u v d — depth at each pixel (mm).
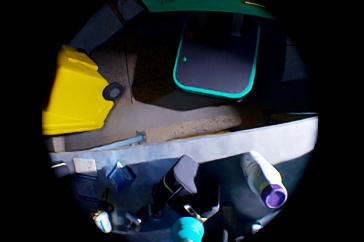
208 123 980
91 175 368
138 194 315
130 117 1197
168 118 1080
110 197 348
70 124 933
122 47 1220
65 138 1556
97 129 1338
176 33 1045
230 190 247
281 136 218
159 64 1097
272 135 223
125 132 1218
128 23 1199
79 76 782
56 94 708
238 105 913
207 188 200
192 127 1019
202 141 263
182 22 1027
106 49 1289
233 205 245
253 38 638
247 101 893
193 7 213
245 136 238
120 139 1239
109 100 1145
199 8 213
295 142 209
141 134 1156
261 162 173
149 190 305
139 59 1158
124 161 325
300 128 206
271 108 844
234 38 669
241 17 520
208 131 981
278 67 820
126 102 1208
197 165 251
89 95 955
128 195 326
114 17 1261
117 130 1248
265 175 147
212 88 714
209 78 717
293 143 211
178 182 178
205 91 727
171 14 1056
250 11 184
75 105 899
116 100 1246
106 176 339
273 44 822
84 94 909
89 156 369
